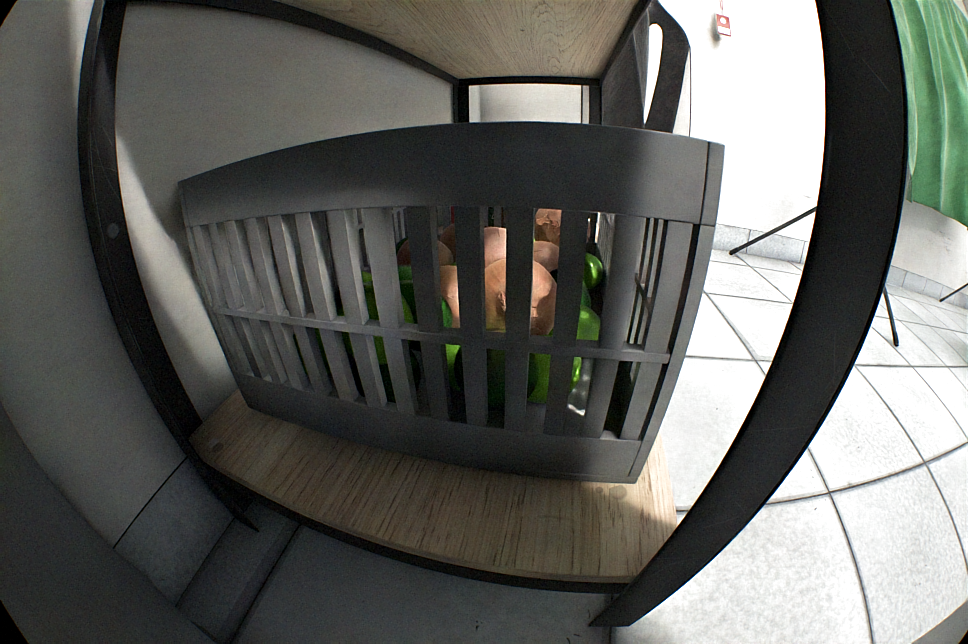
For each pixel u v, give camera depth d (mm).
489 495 196
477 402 186
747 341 559
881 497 195
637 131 111
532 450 196
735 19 709
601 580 145
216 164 228
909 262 830
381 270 161
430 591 225
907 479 189
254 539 240
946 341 441
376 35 394
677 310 148
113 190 126
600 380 165
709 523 102
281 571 217
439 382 185
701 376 477
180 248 207
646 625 182
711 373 481
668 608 192
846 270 53
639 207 124
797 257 1052
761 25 682
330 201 148
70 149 79
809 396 70
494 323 263
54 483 66
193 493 210
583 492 195
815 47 629
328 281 177
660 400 163
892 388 358
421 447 215
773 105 826
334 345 190
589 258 419
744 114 882
